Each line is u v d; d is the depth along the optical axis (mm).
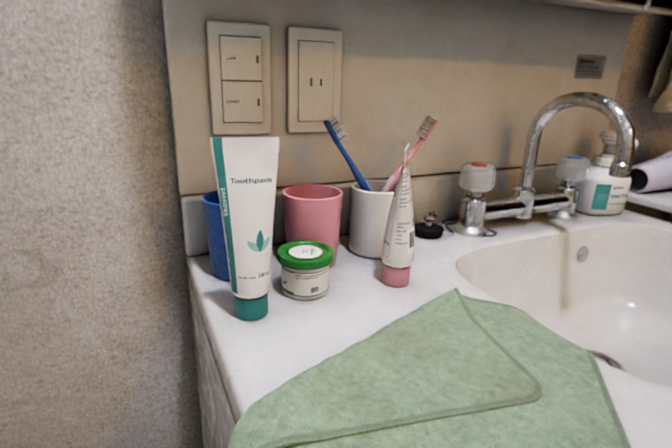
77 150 467
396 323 374
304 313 411
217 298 433
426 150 630
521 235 634
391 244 449
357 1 518
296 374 328
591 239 689
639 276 710
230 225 367
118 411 582
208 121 488
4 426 524
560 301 687
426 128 541
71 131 459
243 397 302
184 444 643
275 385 316
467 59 611
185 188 500
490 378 323
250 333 377
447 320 395
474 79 627
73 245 494
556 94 706
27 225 469
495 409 297
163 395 603
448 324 390
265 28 476
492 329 391
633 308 706
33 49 424
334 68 524
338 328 389
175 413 620
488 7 599
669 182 799
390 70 565
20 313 493
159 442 624
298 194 521
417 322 381
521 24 632
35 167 455
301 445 263
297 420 273
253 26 470
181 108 472
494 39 620
